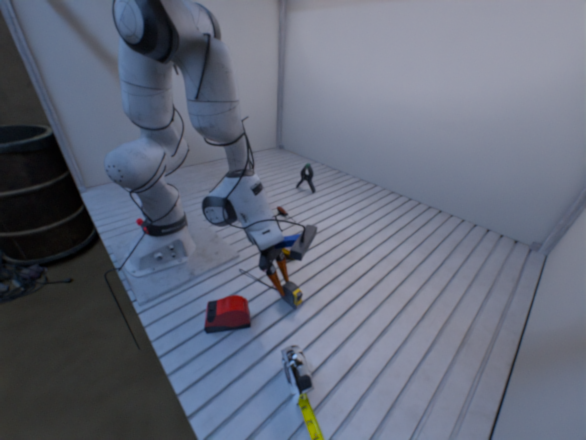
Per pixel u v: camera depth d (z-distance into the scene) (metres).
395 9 1.117
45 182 1.715
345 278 0.830
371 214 1.191
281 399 0.525
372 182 1.494
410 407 0.525
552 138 0.895
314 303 0.738
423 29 1.067
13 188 1.595
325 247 0.962
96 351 1.432
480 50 0.958
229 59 0.494
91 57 1.072
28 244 1.782
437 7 1.009
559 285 0.647
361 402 0.539
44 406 1.199
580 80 0.807
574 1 0.764
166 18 0.433
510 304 0.776
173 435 1.137
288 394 0.534
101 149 1.234
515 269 0.914
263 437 0.471
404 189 1.363
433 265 0.908
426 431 0.492
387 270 0.873
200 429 0.476
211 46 0.466
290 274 0.835
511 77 0.921
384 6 1.145
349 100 1.427
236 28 1.417
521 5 0.845
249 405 0.513
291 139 1.877
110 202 1.152
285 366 0.534
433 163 1.213
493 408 0.532
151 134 0.678
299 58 1.583
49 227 1.804
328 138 1.624
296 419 0.497
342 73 1.404
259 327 0.663
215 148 1.645
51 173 1.743
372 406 0.523
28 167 1.613
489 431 0.497
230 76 0.502
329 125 1.585
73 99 1.090
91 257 2.067
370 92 1.324
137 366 1.377
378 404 0.527
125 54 0.525
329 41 1.397
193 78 0.483
